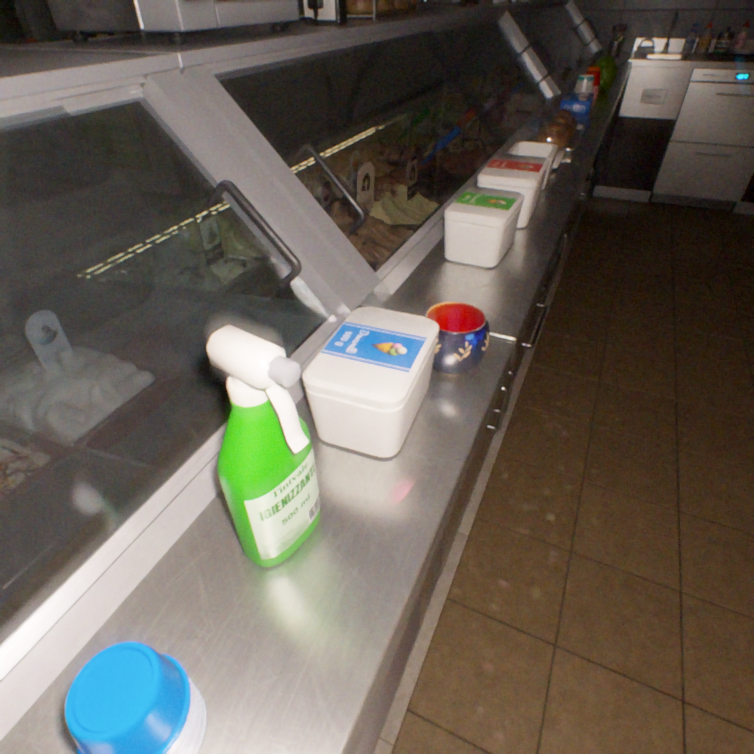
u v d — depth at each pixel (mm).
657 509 1588
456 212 877
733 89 3155
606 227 3434
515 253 965
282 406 340
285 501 408
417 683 1205
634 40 3685
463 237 896
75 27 867
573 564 1443
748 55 3245
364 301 828
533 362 2221
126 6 796
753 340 2322
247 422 359
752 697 1167
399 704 1170
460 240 902
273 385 334
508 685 1197
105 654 307
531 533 1528
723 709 1149
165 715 298
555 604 1352
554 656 1248
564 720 1138
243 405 351
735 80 3144
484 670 1225
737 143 3302
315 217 781
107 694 291
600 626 1303
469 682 1204
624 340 2344
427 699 1177
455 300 825
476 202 912
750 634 1279
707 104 3253
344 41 1077
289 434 352
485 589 1389
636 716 1141
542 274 893
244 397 346
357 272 798
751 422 1892
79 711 284
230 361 326
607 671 1217
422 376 565
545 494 1644
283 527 423
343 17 1167
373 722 906
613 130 3582
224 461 373
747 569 1421
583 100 1903
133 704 287
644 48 3591
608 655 1246
